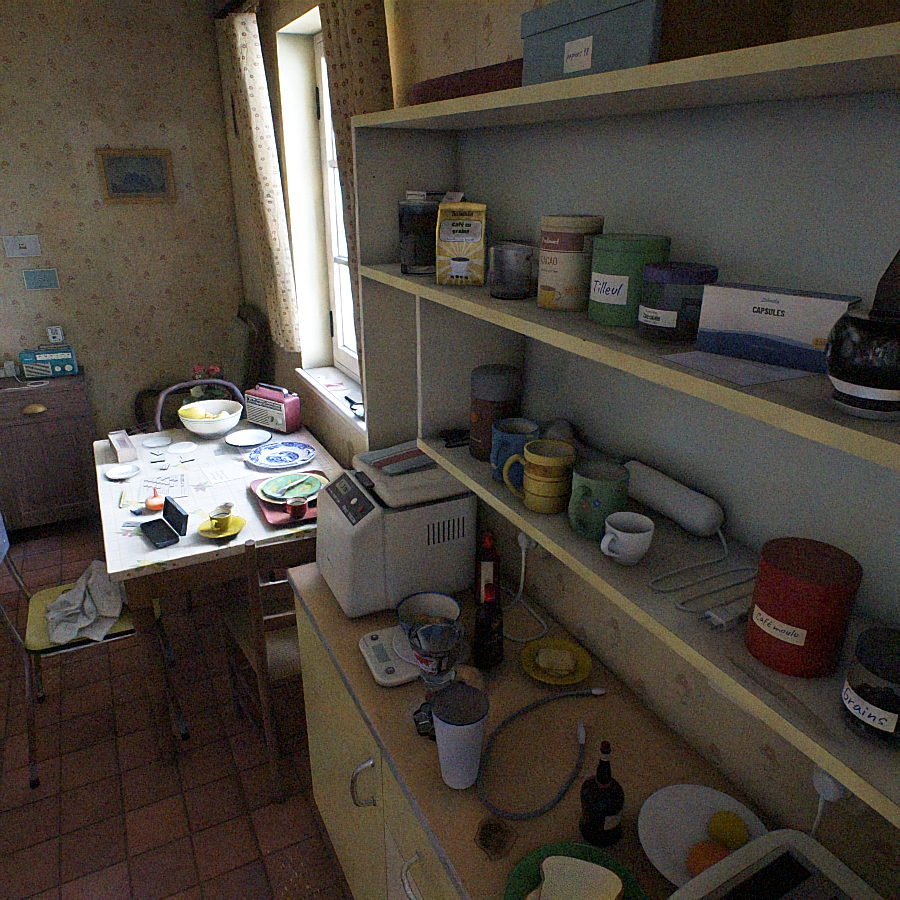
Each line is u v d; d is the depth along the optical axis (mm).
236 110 2729
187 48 3411
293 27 2487
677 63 660
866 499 816
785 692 714
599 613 1360
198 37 3416
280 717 2421
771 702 701
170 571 2027
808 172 812
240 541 2046
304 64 2656
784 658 734
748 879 766
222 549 2009
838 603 700
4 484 3355
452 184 1540
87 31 3212
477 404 1240
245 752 2276
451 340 1331
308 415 3102
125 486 2394
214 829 2011
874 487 805
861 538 830
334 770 1650
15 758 2249
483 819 1049
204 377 3976
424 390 1341
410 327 1610
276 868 1900
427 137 1479
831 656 728
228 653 2303
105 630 2126
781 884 813
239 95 2660
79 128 3321
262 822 2033
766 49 577
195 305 3825
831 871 771
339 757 1575
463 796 1087
